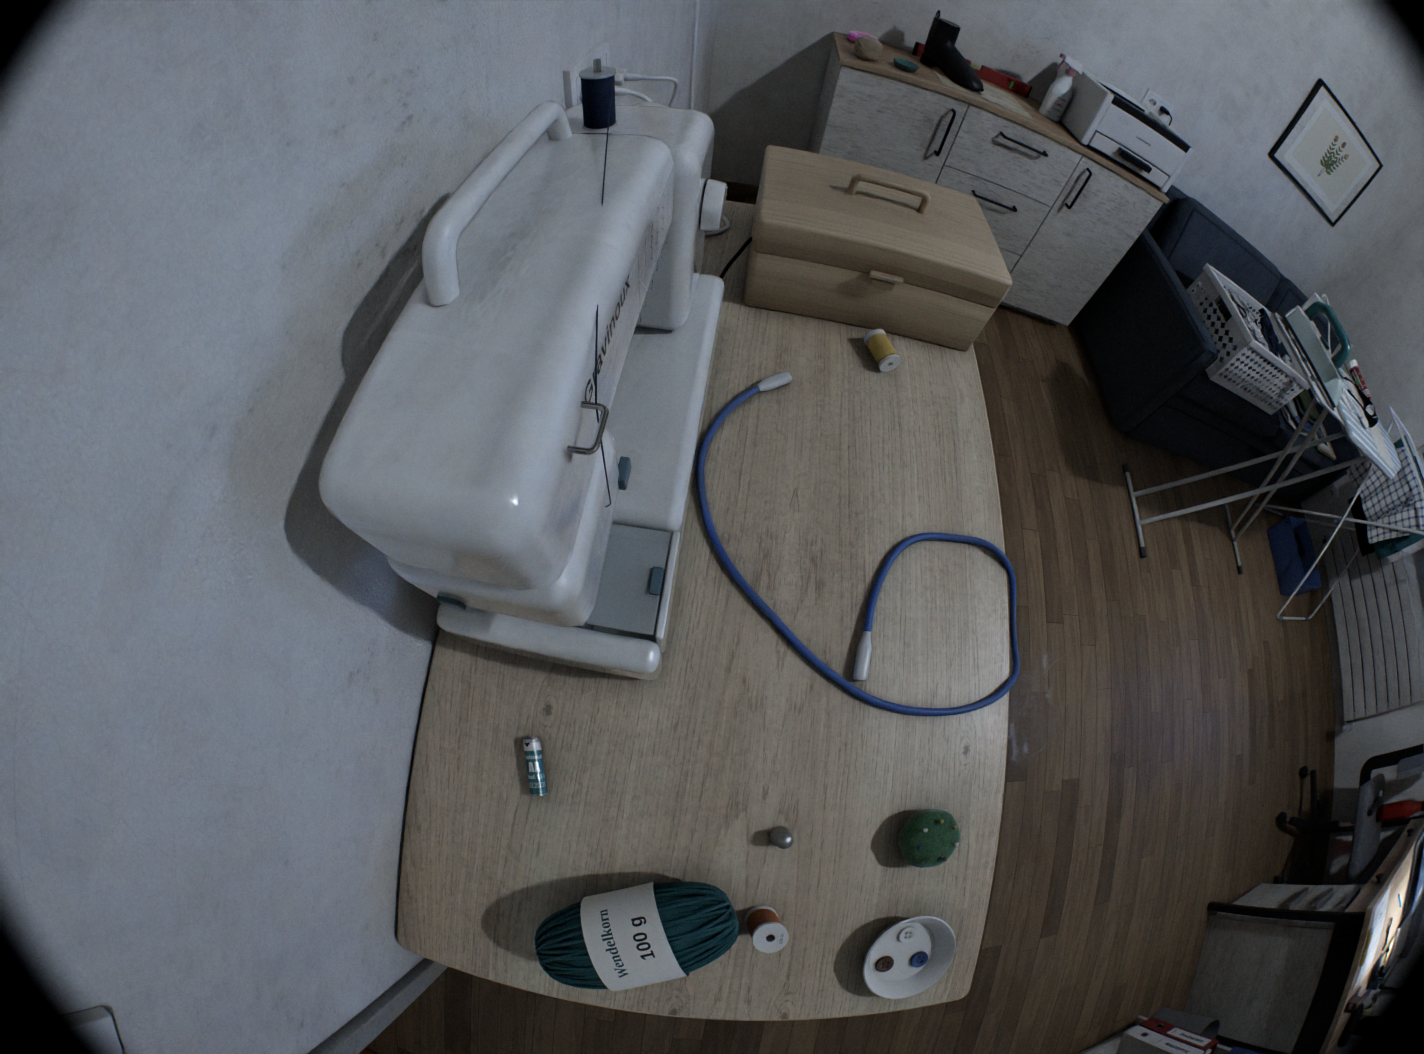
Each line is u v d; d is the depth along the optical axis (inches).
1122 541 53.78
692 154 11.21
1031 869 36.57
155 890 2.86
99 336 2.91
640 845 13.50
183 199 3.63
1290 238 42.62
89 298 2.54
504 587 8.23
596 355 7.60
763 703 15.84
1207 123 35.95
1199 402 51.16
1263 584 53.90
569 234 8.26
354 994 7.48
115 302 3.04
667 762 14.76
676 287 15.21
